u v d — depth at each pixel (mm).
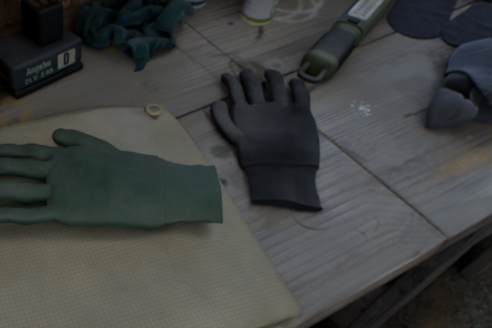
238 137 627
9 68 664
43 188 500
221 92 700
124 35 740
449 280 1621
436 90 697
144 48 714
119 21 757
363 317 1225
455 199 587
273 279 487
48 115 679
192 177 510
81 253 492
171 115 636
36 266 483
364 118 666
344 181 605
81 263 485
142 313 452
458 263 1657
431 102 644
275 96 663
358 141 642
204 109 681
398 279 1090
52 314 453
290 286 525
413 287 1064
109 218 480
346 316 1487
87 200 489
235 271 481
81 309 457
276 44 761
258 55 746
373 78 713
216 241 501
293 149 612
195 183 502
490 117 643
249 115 646
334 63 682
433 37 764
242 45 761
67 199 490
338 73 720
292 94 671
